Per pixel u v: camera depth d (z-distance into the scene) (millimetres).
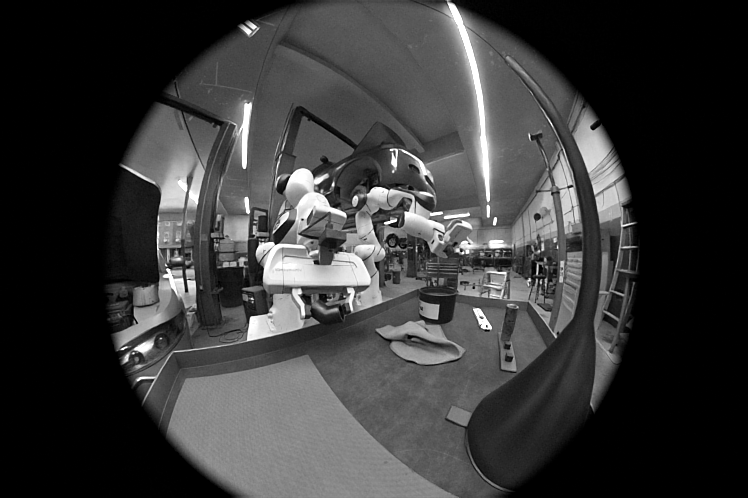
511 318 189
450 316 336
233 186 3660
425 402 122
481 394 109
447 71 855
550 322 403
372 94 1890
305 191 425
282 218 301
